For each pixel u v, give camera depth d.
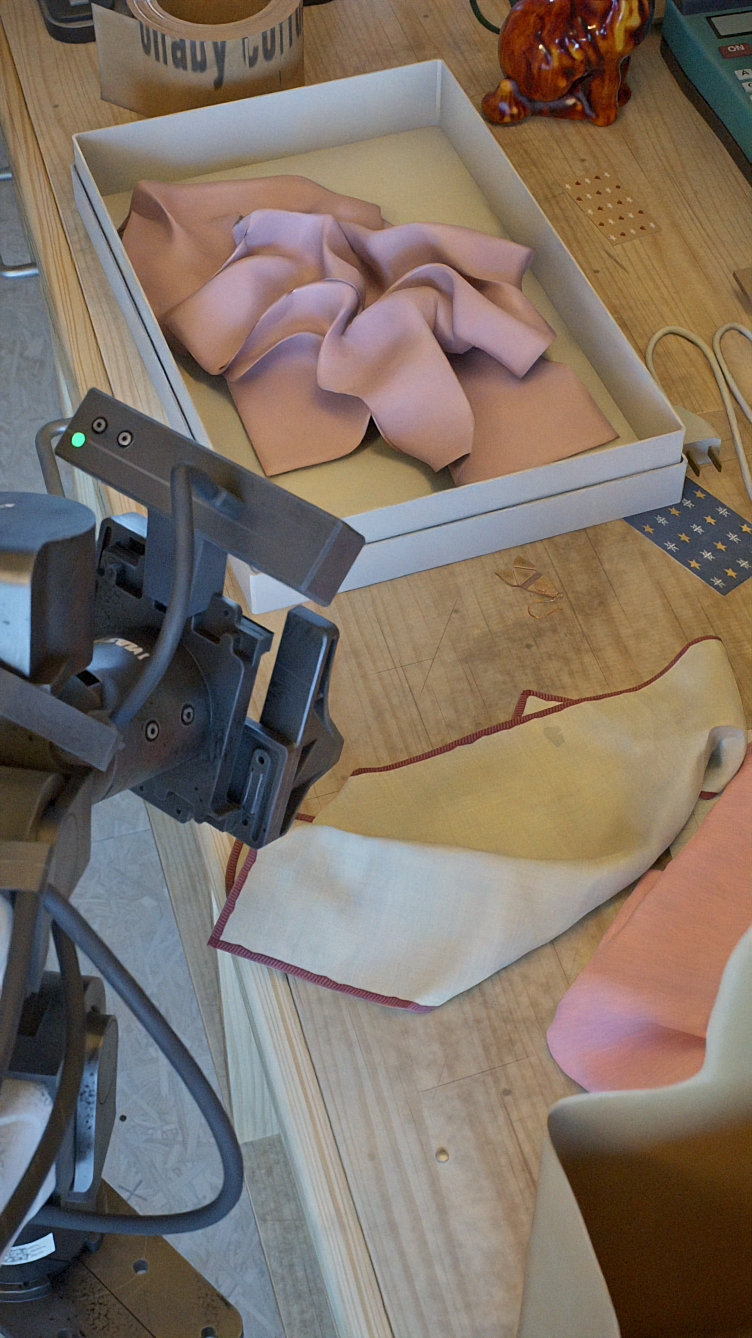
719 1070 0.662
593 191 1.321
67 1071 0.682
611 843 0.986
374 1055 0.925
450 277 1.180
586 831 0.997
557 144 1.354
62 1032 0.760
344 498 1.142
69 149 1.349
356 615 1.092
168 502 0.781
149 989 1.987
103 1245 0.856
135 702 0.740
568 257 1.202
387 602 1.098
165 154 1.306
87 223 1.286
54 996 0.777
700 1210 0.742
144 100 1.363
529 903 0.944
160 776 0.838
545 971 0.953
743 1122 0.696
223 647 0.800
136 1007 0.669
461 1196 0.882
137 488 0.787
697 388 1.205
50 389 2.526
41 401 2.512
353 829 0.991
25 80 1.398
